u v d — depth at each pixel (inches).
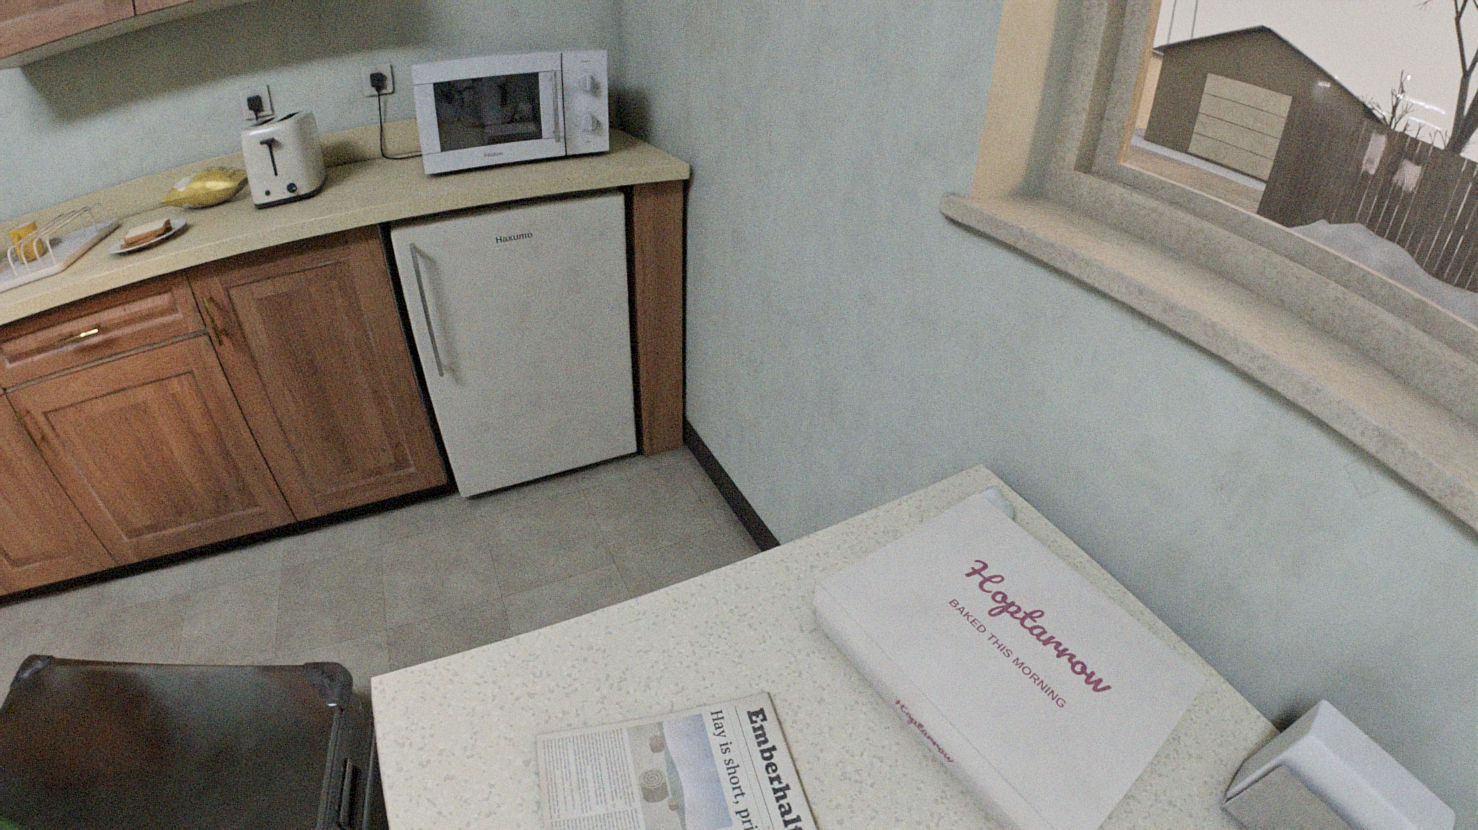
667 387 69.14
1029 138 27.25
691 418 72.20
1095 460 24.24
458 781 15.44
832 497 46.43
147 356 38.94
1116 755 14.29
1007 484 29.56
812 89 36.18
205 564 52.19
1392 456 12.15
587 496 67.03
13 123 34.66
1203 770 15.30
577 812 14.95
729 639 20.80
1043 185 29.65
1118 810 14.69
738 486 63.66
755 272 49.30
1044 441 26.78
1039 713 15.76
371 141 57.99
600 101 52.77
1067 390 24.97
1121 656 17.25
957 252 29.18
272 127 40.99
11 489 35.10
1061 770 14.12
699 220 56.91
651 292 61.48
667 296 62.65
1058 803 13.29
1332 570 14.81
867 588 20.04
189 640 44.14
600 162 53.83
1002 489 28.00
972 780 15.55
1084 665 17.07
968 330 29.84
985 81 24.46
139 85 41.57
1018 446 28.38
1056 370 25.31
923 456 35.43
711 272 57.22
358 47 52.43
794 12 35.40
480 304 52.75
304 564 54.60
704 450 70.09
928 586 20.11
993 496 25.69
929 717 16.44
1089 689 16.31
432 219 47.10
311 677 31.48
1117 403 22.67
